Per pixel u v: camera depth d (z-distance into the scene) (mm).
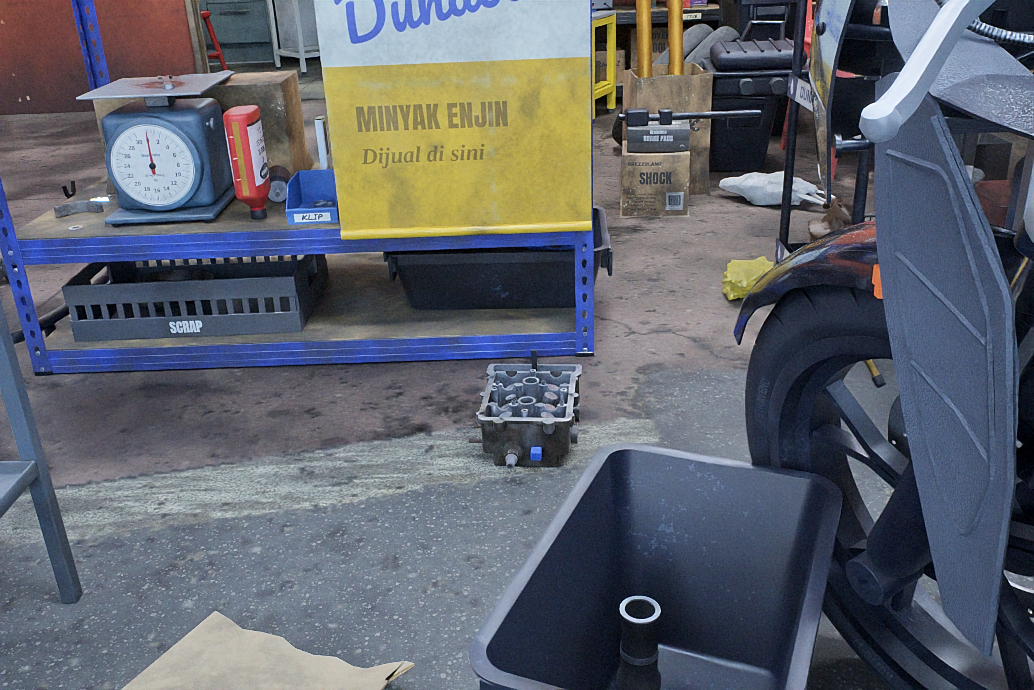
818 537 973
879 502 1495
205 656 1229
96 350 2038
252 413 1859
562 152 1840
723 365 1974
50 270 2727
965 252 583
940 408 647
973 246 577
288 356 2043
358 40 1755
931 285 631
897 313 669
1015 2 798
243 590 1357
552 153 1840
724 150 3429
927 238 625
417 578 1366
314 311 2185
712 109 3355
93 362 2050
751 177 3031
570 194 1874
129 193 1980
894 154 631
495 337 2024
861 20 796
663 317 2225
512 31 1749
